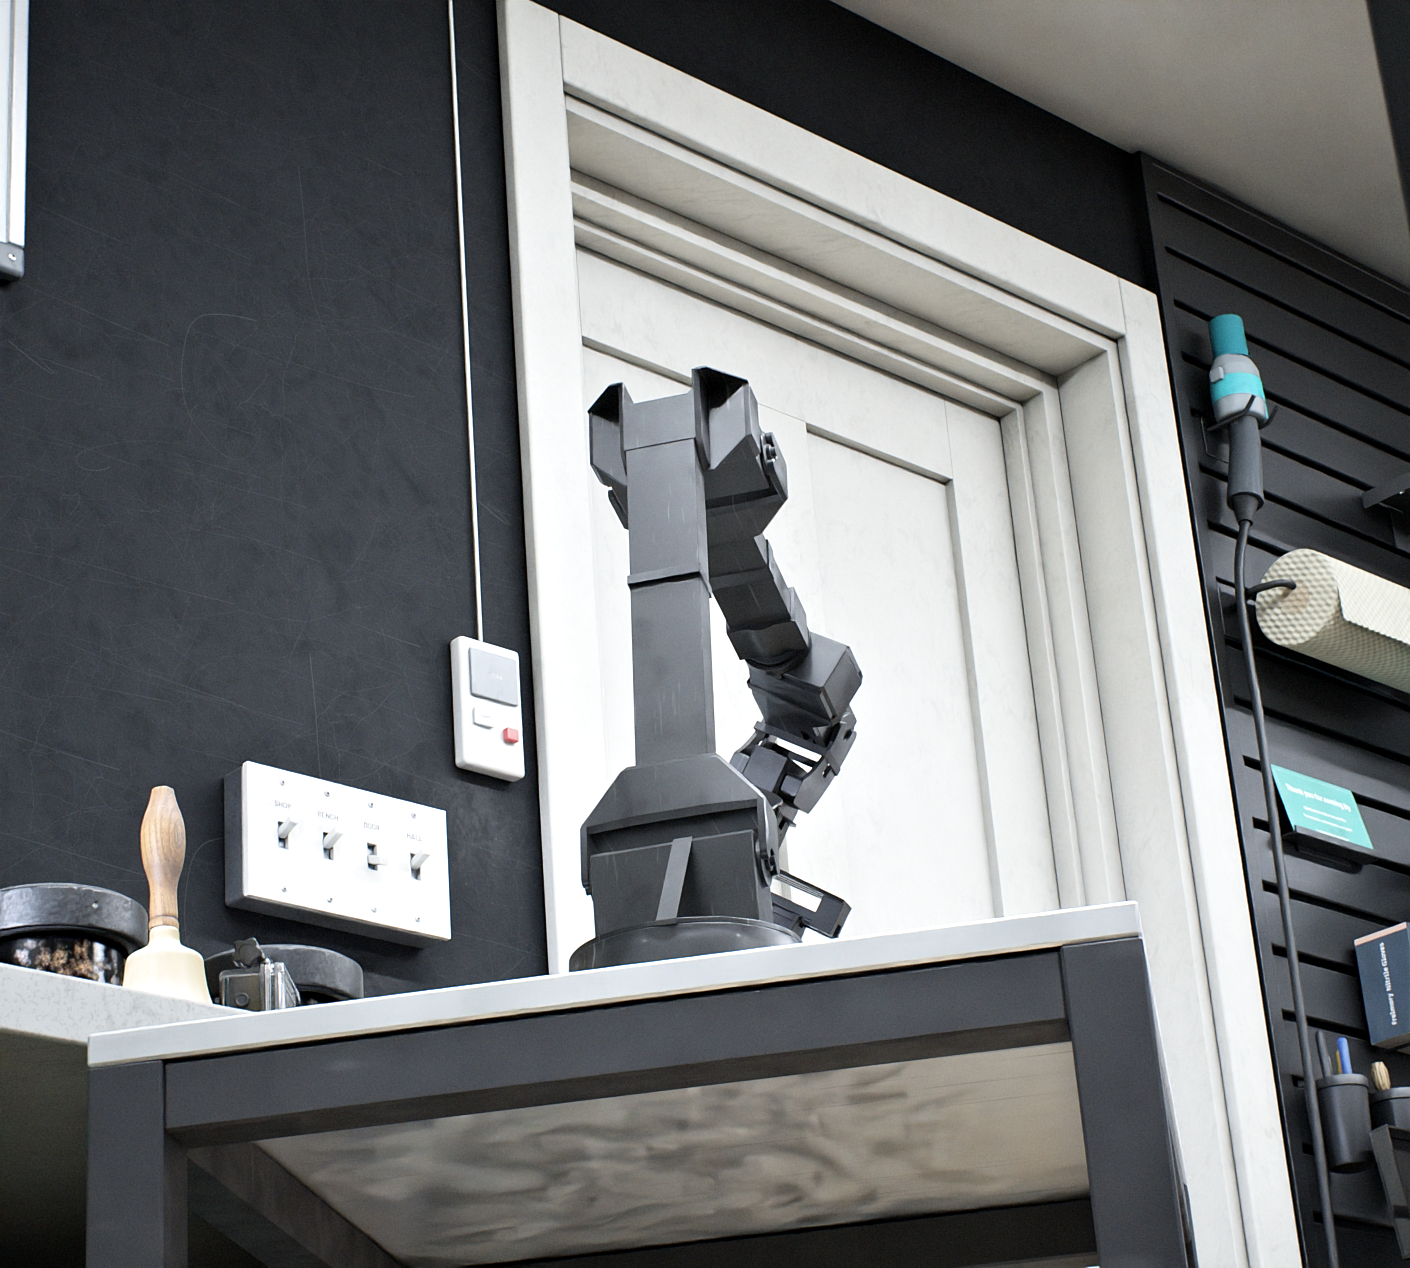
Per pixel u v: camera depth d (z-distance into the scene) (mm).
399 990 2714
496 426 3044
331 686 2783
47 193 2758
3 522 2600
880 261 3601
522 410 3061
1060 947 1388
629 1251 1822
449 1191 1684
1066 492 3807
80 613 2622
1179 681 3648
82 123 2815
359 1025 1429
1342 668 3811
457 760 2847
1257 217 4150
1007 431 3861
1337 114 3978
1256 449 3838
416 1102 1414
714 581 1975
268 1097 1425
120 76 2867
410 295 3026
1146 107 3934
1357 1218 3521
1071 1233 1779
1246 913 3577
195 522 2742
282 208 2949
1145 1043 1361
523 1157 1634
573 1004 1415
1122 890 3605
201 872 2613
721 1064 1395
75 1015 1702
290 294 2917
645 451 1819
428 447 2971
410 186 3080
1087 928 1385
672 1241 1817
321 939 2675
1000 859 3578
